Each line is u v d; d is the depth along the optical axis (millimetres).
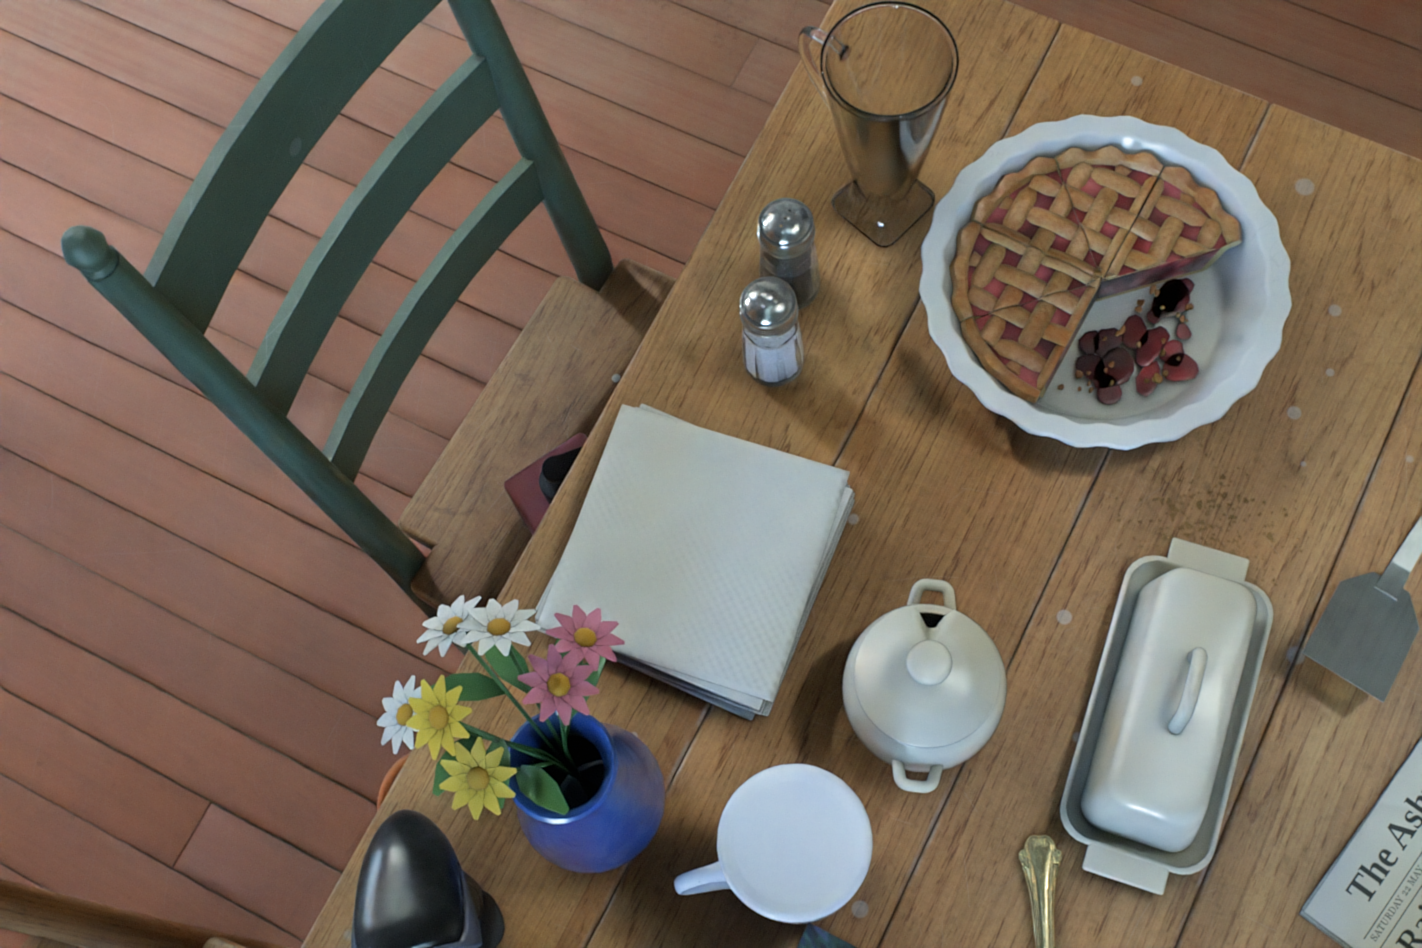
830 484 1008
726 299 1085
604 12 2067
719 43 2042
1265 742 973
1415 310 1054
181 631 1840
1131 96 1115
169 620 1845
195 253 996
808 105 1128
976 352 1025
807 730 991
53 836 1775
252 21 2093
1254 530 1014
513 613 740
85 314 1975
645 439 1024
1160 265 1038
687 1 2064
